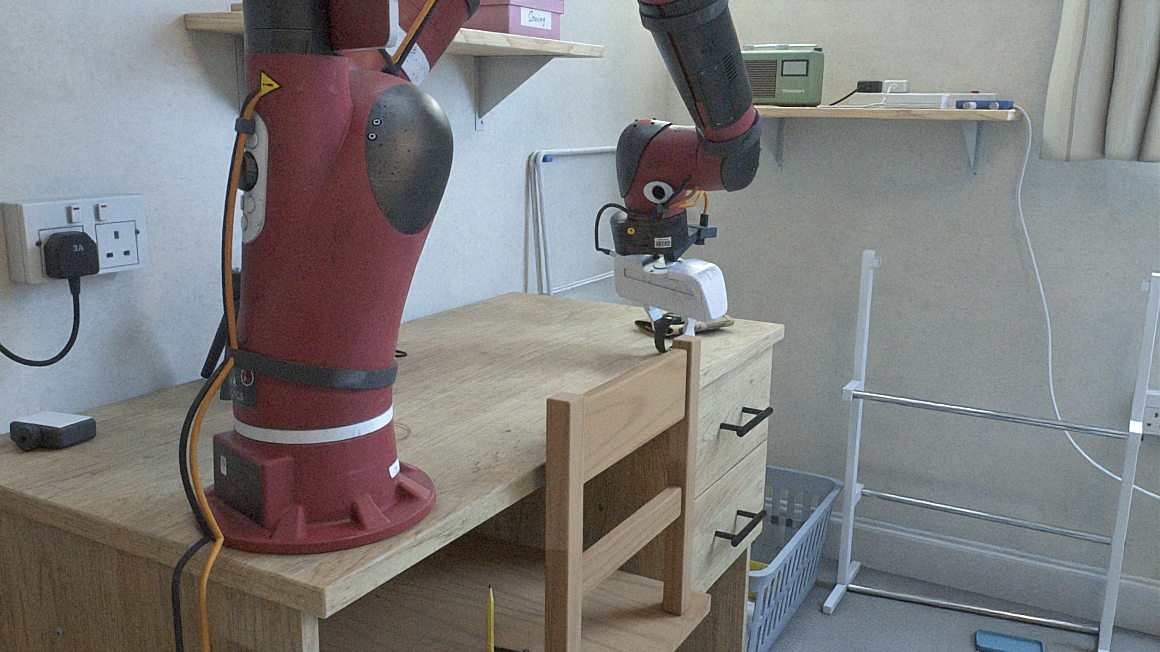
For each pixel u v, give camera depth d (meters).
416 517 0.856
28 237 1.053
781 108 2.076
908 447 2.342
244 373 0.817
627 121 2.309
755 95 2.179
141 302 1.226
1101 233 2.061
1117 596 2.166
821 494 2.334
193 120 1.261
